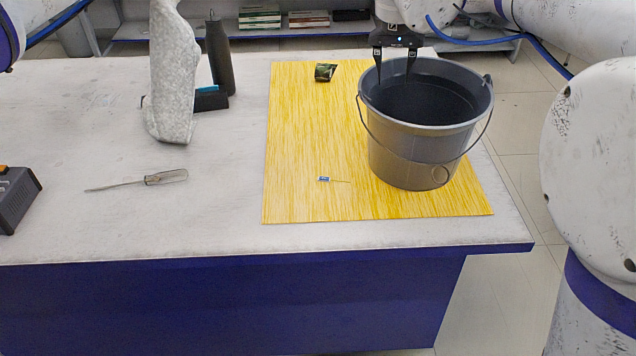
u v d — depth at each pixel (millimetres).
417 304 1298
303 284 1198
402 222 1012
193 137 1260
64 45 3111
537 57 3126
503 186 1095
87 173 1152
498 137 2454
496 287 1742
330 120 1306
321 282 1195
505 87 2836
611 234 251
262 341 1414
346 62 1566
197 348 1428
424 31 717
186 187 1108
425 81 1143
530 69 3002
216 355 1468
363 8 3354
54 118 1339
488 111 938
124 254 955
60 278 1130
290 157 1183
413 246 961
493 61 3090
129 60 1606
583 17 497
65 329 1308
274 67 1546
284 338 1407
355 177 1121
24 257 953
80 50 3138
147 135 1270
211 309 1266
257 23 3111
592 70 257
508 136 2459
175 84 1181
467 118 1088
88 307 1230
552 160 299
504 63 3067
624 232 241
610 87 242
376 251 960
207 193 1091
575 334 314
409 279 1204
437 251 970
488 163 1160
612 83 240
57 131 1290
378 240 974
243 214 1037
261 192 1091
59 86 1477
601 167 254
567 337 324
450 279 1213
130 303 1226
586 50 501
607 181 251
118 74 1532
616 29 452
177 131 1219
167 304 1238
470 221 1012
